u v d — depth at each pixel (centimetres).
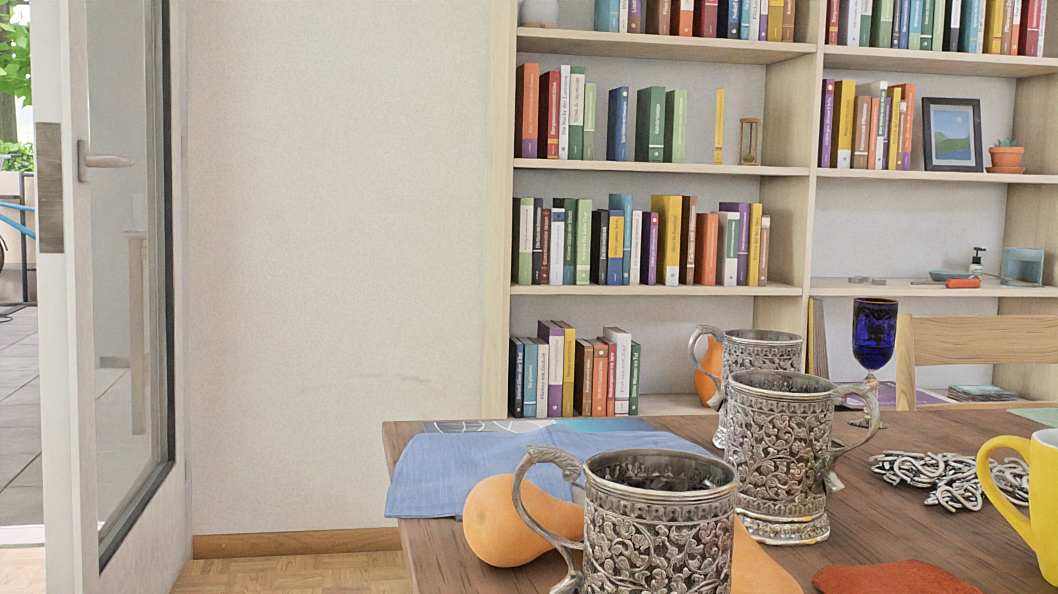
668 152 252.2
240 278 260.1
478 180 269.2
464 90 265.7
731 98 277.9
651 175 276.0
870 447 110.7
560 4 265.6
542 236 245.4
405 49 261.5
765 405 78.8
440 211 268.2
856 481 97.6
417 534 79.8
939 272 286.5
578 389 256.6
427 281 269.7
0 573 252.8
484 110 267.3
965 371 302.5
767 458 79.2
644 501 52.6
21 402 437.0
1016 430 120.5
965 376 302.7
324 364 266.9
